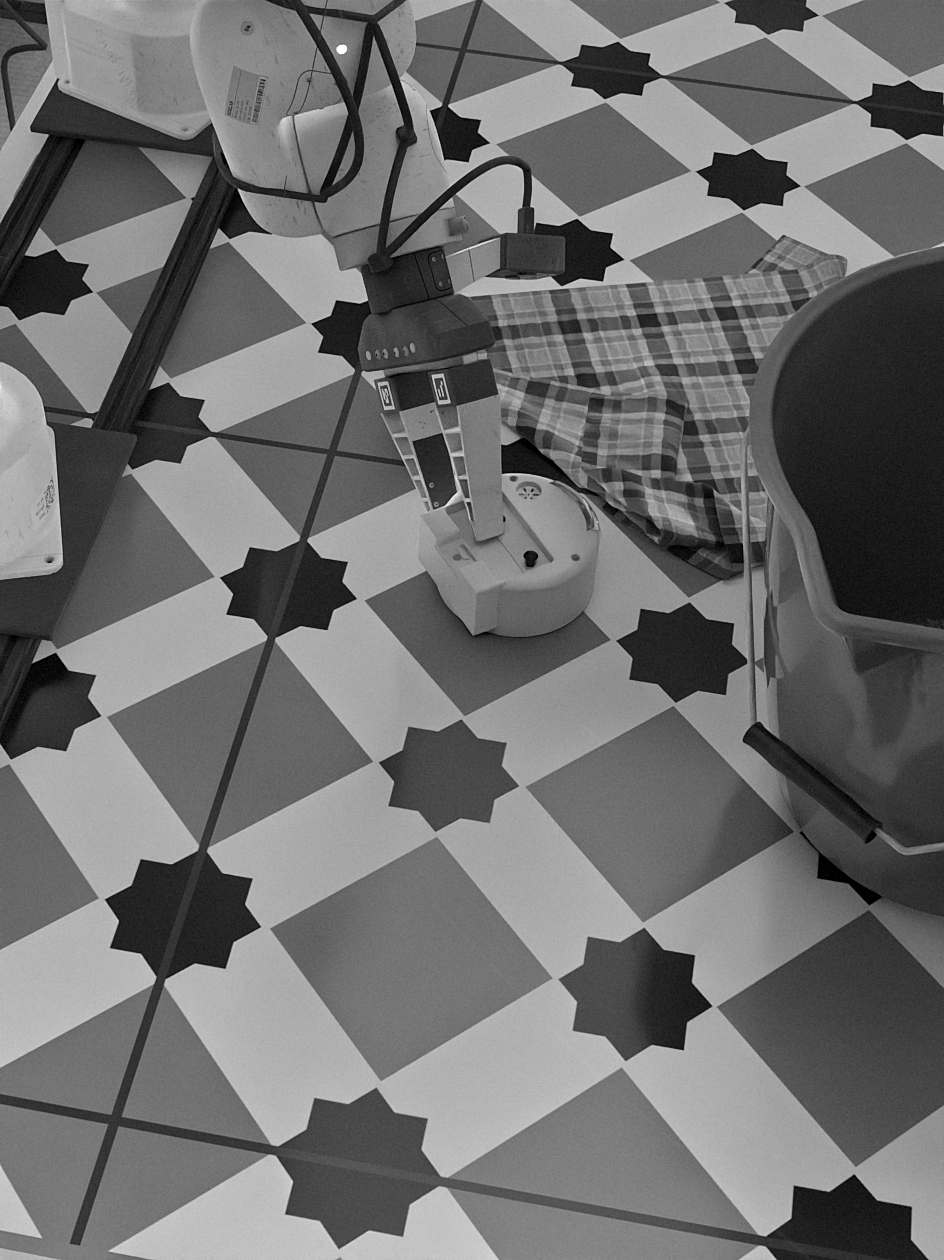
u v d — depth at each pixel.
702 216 1.486
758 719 1.164
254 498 1.271
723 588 1.233
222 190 1.453
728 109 1.581
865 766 0.972
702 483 1.273
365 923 1.061
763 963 1.053
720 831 1.109
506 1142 0.979
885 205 1.504
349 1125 0.982
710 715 1.165
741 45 1.644
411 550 1.245
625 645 1.199
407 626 1.203
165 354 1.360
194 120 1.491
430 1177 0.965
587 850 1.097
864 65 1.631
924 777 0.946
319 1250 0.938
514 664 1.185
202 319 1.386
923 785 0.952
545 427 1.309
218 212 1.445
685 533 1.242
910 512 1.138
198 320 1.385
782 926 1.069
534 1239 0.946
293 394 1.338
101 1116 0.980
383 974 1.040
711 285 1.429
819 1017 1.032
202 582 1.221
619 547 1.253
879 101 1.597
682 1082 1.004
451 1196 0.959
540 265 1.203
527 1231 0.948
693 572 1.241
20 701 1.153
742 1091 1.002
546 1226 0.950
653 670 1.186
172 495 1.270
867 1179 0.972
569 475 1.291
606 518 1.270
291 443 1.306
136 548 1.238
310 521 1.259
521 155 1.529
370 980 1.037
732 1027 1.026
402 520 1.262
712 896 1.080
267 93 1.079
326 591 1.219
